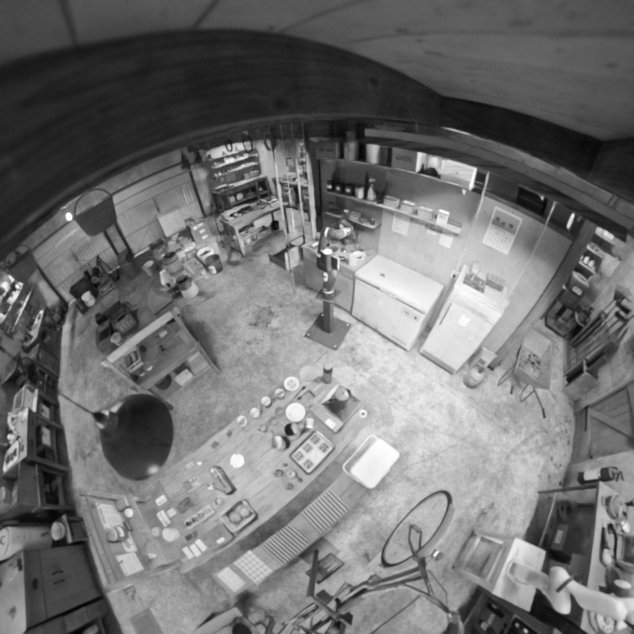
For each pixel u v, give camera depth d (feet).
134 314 12.723
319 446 4.723
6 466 2.853
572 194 1.109
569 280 6.688
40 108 0.260
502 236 5.067
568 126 0.932
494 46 0.391
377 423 7.141
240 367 9.407
